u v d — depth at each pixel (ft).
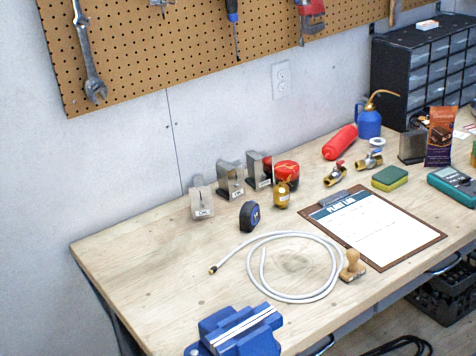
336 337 4.392
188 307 4.138
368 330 6.599
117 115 4.749
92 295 5.324
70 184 4.742
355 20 5.840
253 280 4.295
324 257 4.497
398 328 6.587
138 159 5.039
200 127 5.303
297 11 5.348
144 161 5.085
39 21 4.091
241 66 5.308
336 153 5.734
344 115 6.425
